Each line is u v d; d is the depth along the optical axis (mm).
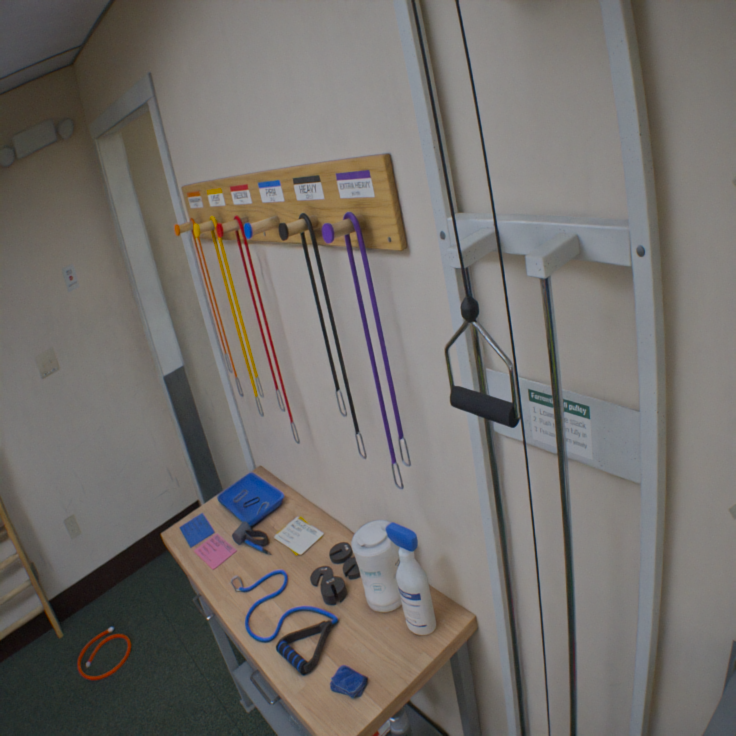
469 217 961
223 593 1760
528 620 1270
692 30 586
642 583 896
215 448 3665
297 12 1179
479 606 1416
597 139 758
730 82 572
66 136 2805
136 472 3355
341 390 1597
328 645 1486
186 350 3467
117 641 2907
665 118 663
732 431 724
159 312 3154
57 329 2970
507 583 1073
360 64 1088
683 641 906
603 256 769
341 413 1527
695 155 647
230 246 1864
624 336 834
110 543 3293
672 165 679
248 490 2215
